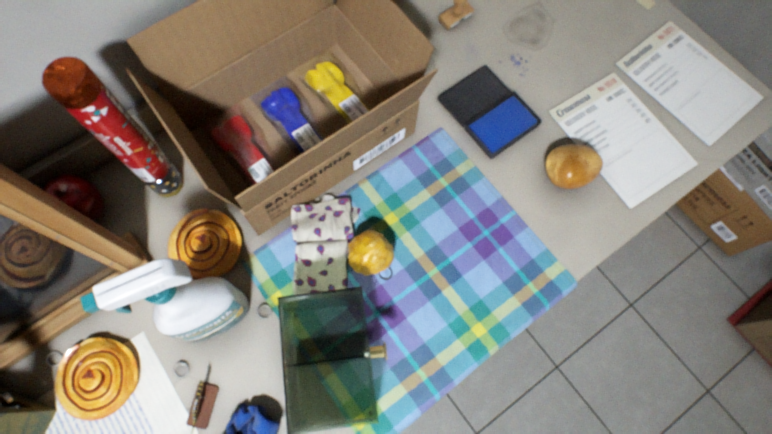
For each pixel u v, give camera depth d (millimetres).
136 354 737
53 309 739
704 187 1625
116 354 716
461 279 775
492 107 859
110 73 721
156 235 797
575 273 780
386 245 724
